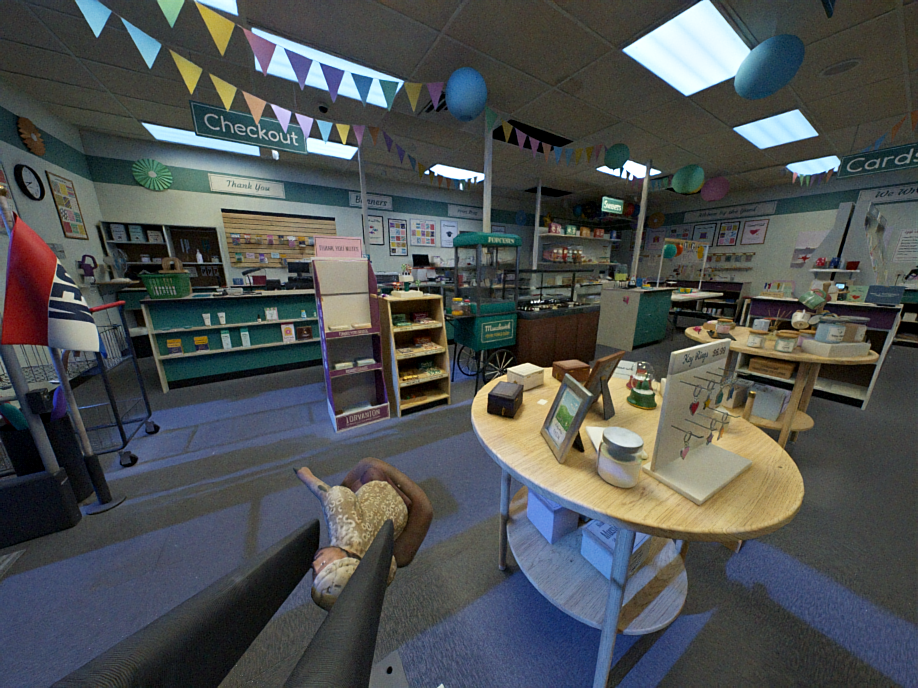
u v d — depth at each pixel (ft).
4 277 7.723
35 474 4.304
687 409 2.237
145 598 3.576
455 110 7.548
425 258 20.537
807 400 6.457
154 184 13.221
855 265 8.863
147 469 5.831
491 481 5.550
